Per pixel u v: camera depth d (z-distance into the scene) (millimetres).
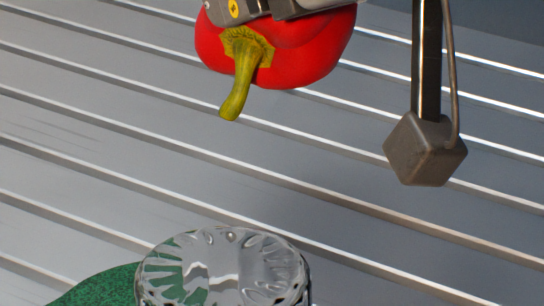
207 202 816
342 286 744
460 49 977
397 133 627
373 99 917
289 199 817
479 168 843
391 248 773
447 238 790
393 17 1022
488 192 823
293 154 860
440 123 627
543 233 783
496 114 898
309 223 795
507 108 909
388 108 907
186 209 823
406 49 978
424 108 622
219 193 824
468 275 751
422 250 771
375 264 762
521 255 768
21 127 893
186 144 873
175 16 1032
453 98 606
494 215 800
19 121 900
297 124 891
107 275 709
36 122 898
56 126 894
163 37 999
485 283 745
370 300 733
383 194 820
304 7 632
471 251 770
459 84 933
